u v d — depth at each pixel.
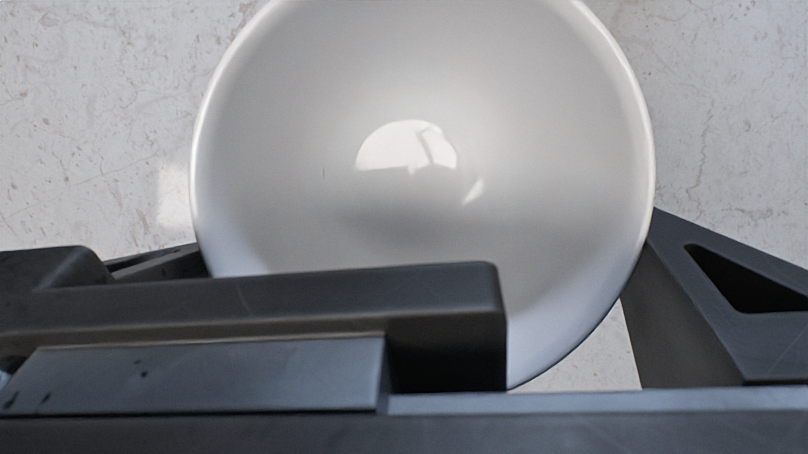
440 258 0.132
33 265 0.057
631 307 0.091
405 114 0.128
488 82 0.111
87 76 0.337
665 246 0.078
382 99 0.124
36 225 0.351
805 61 0.333
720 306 0.065
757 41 0.332
